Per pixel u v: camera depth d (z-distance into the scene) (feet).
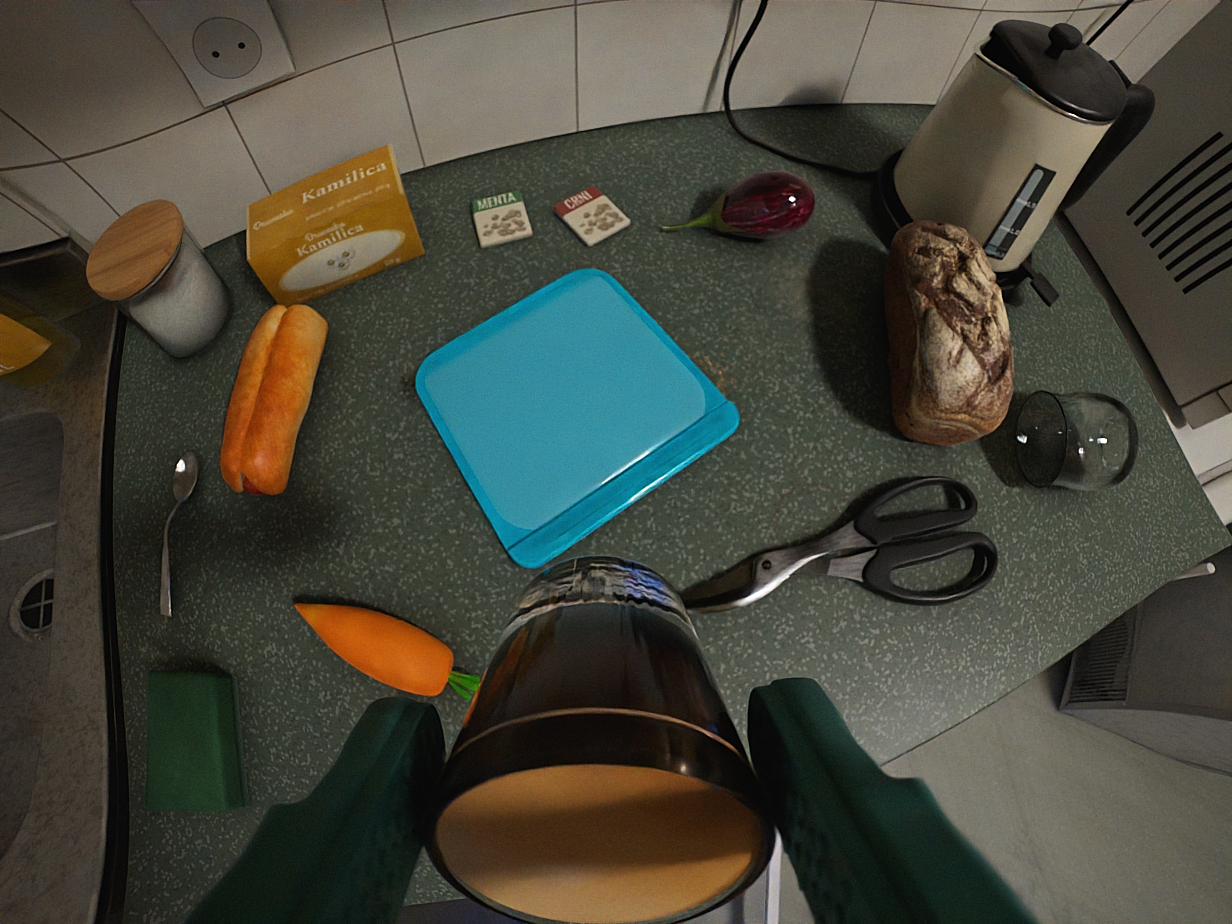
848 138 1.896
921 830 0.173
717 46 1.622
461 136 1.693
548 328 1.536
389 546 1.342
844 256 1.689
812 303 1.620
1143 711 3.027
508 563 1.341
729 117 1.805
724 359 1.544
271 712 1.181
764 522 1.396
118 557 1.277
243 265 1.622
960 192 1.416
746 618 1.316
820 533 1.390
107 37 0.990
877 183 1.717
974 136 1.275
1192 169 1.468
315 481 1.389
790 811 0.240
